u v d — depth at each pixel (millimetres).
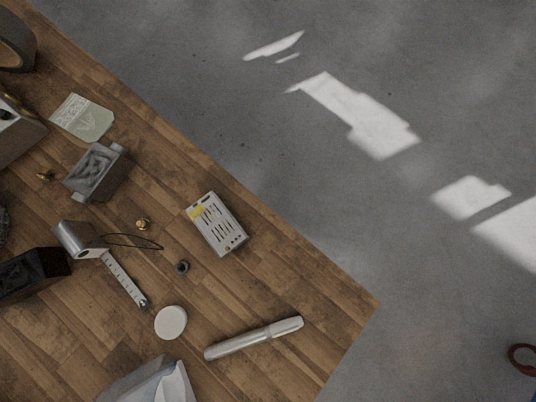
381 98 1385
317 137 1328
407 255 1185
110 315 333
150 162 384
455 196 1254
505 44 1462
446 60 1442
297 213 1232
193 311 334
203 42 1470
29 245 355
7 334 329
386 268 1171
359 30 1492
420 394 1055
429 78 1414
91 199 356
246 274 346
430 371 1074
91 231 346
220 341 326
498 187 1265
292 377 317
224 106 1370
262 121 1349
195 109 1366
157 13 1517
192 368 319
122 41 1468
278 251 353
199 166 383
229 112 1362
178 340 326
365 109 1368
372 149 1313
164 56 1446
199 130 1336
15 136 363
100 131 393
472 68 1428
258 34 1484
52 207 367
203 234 323
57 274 324
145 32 1484
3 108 354
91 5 1524
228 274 346
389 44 1468
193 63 1436
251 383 315
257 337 312
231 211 367
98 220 363
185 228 361
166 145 391
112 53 1449
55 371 319
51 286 342
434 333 1108
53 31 439
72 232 312
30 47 390
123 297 338
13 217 364
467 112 1364
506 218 1229
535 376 990
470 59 1442
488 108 1369
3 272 310
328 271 347
